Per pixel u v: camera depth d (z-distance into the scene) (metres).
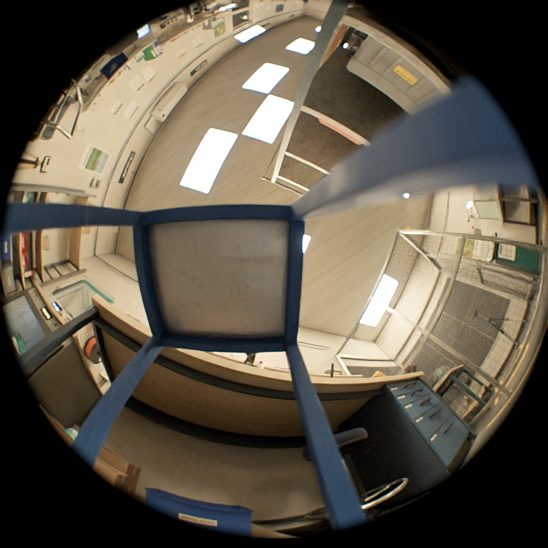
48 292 0.467
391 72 0.133
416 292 2.585
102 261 1.633
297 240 0.335
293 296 0.360
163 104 1.312
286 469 0.446
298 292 0.359
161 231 0.326
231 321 0.392
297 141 0.803
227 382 0.503
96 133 0.657
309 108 0.408
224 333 0.398
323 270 2.647
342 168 0.107
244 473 0.368
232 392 0.537
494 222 0.920
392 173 0.058
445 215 2.154
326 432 0.144
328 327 2.908
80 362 0.279
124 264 1.983
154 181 2.011
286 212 0.321
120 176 1.559
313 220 2.459
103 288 1.233
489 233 1.053
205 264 0.356
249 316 0.394
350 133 0.459
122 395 0.144
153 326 0.338
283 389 0.559
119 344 0.440
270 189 2.291
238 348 0.375
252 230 0.353
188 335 0.388
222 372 0.506
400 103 0.228
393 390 0.608
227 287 0.373
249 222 0.348
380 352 2.698
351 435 0.365
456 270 0.874
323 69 0.348
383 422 0.492
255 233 0.355
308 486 0.299
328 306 2.805
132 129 1.215
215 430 0.609
